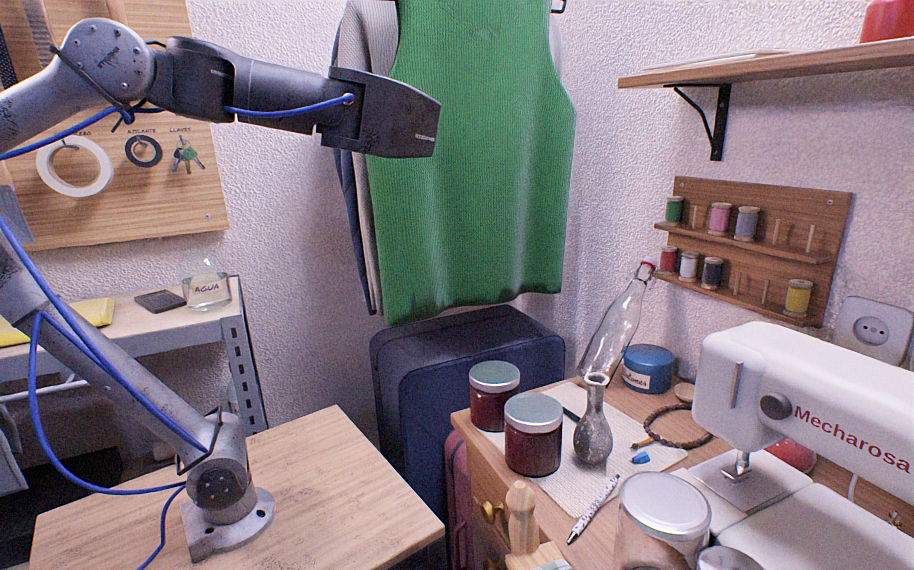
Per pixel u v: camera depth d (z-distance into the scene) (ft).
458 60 2.861
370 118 1.679
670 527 1.482
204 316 2.911
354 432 2.663
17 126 1.398
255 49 3.371
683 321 3.097
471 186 3.141
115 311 3.054
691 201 2.841
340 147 1.683
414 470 3.842
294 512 2.124
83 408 3.566
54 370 2.581
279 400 4.183
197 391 3.873
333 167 3.815
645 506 1.564
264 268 3.817
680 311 3.105
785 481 1.889
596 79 3.445
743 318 2.707
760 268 2.523
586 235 3.838
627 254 3.456
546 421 2.199
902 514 2.018
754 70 1.939
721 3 2.519
